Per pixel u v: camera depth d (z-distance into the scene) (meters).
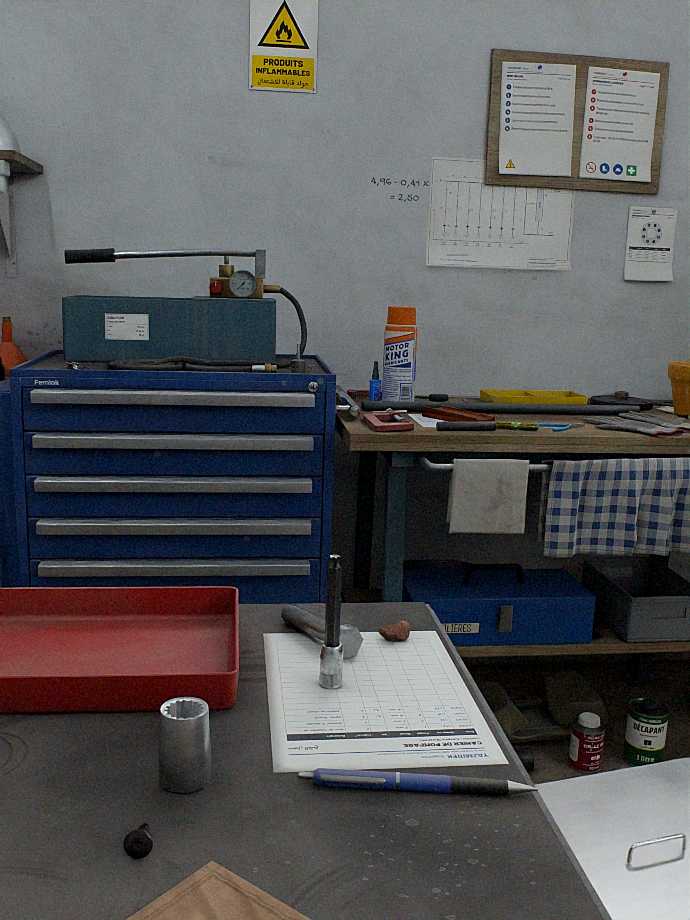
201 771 0.500
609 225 2.458
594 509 1.809
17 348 2.227
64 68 2.205
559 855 0.455
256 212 2.338
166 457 1.847
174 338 2.041
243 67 2.256
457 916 0.408
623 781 1.240
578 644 2.076
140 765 0.526
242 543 1.907
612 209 2.450
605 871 1.045
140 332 2.028
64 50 2.196
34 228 2.279
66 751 0.538
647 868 1.052
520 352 2.507
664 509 1.810
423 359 2.477
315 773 0.510
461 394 2.512
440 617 2.020
